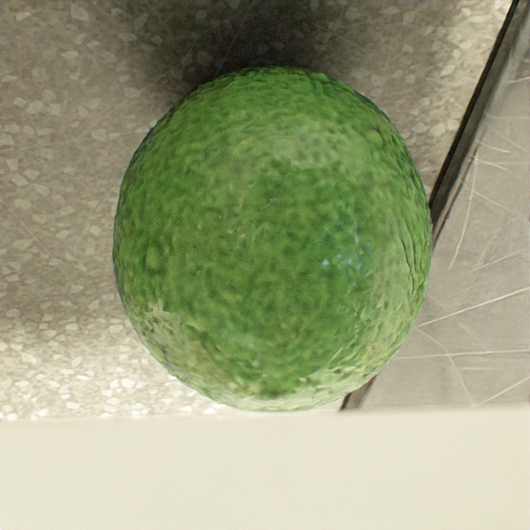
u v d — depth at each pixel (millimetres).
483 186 218
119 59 199
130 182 187
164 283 179
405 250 181
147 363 253
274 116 180
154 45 198
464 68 207
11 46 196
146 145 189
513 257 231
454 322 243
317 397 184
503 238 227
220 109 183
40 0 190
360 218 176
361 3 196
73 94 204
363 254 176
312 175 176
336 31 199
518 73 200
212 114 183
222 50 200
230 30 197
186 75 203
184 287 177
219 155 178
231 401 186
